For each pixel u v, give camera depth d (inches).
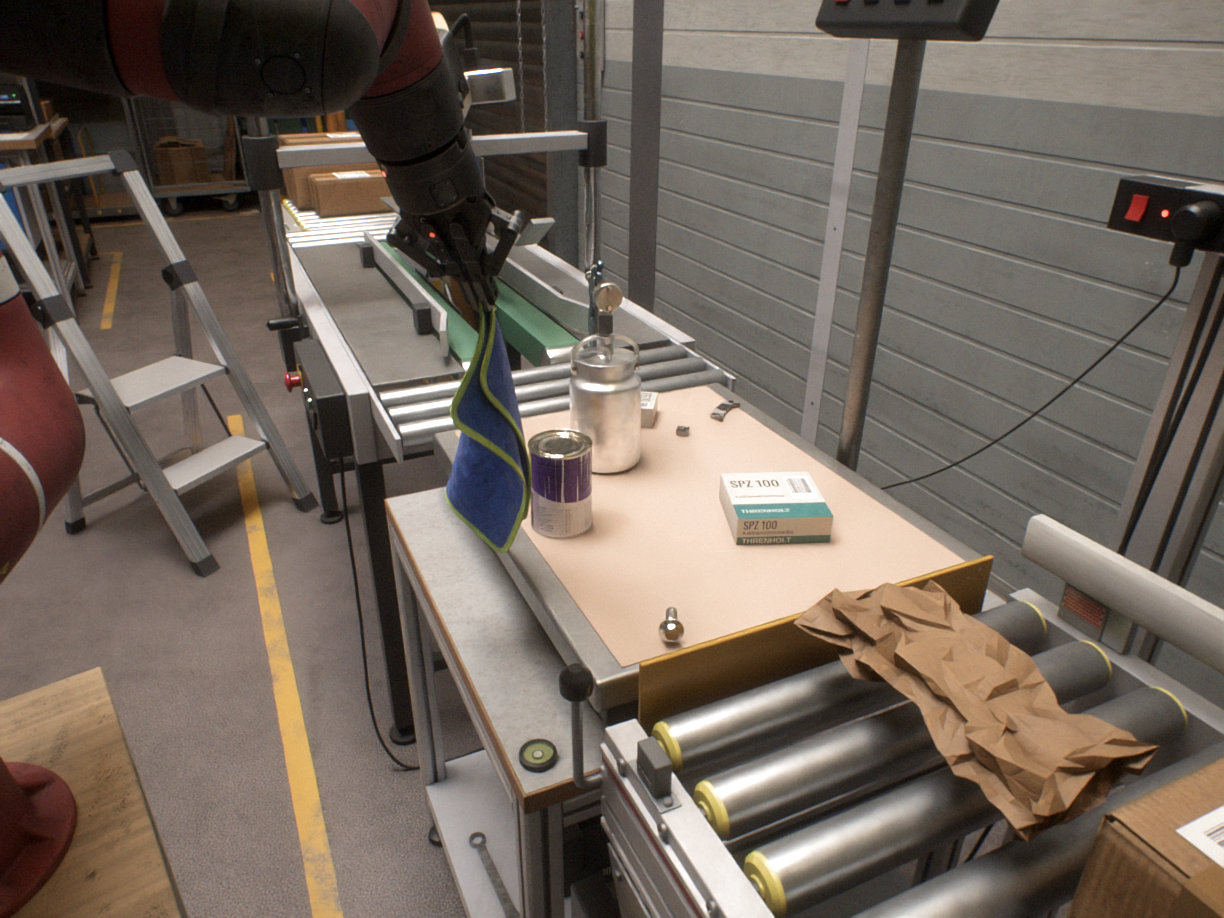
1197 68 54.44
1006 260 70.28
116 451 122.16
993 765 23.51
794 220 94.43
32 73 18.33
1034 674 26.88
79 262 192.60
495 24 156.40
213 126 285.24
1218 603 59.78
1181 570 37.68
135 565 96.71
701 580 37.05
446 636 40.41
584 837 54.25
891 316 83.60
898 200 41.55
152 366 102.12
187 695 78.13
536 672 37.73
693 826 26.30
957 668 26.55
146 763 71.01
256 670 81.12
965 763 24.18
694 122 109.04
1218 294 33.55
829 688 31.15
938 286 77.42
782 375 102.14
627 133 126.09
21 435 25.99
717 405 53.75
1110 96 59.85
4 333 27.54
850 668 29.34
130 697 77.91
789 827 31.47
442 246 28.96
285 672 80.82
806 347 96.94
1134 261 60.55
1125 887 20.65
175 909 27.21
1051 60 63.34
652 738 27.69
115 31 17.48
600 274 43.75
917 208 77.92
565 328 67.98
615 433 44.44
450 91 25.01
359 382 58.16
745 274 105.15
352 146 69.25
